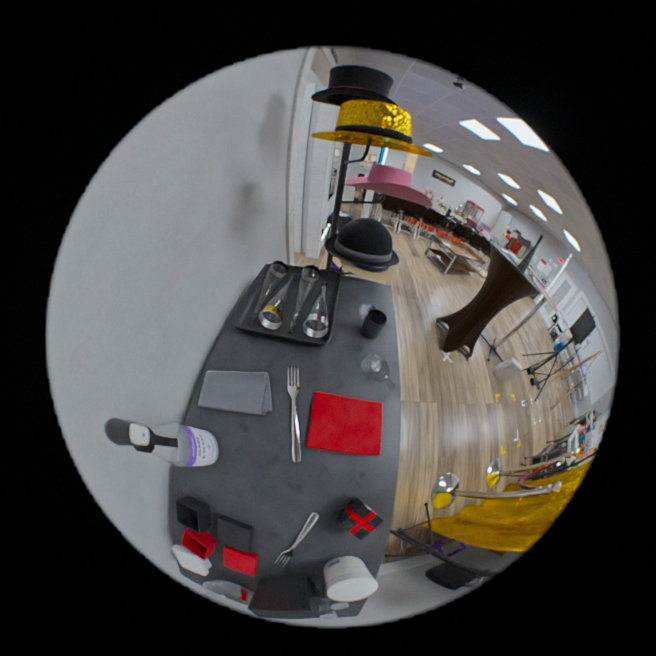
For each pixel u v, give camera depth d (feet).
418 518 2.245
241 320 1.342
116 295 0.377
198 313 1.164
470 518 1.561
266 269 1.675
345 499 0.749
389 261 1.754
